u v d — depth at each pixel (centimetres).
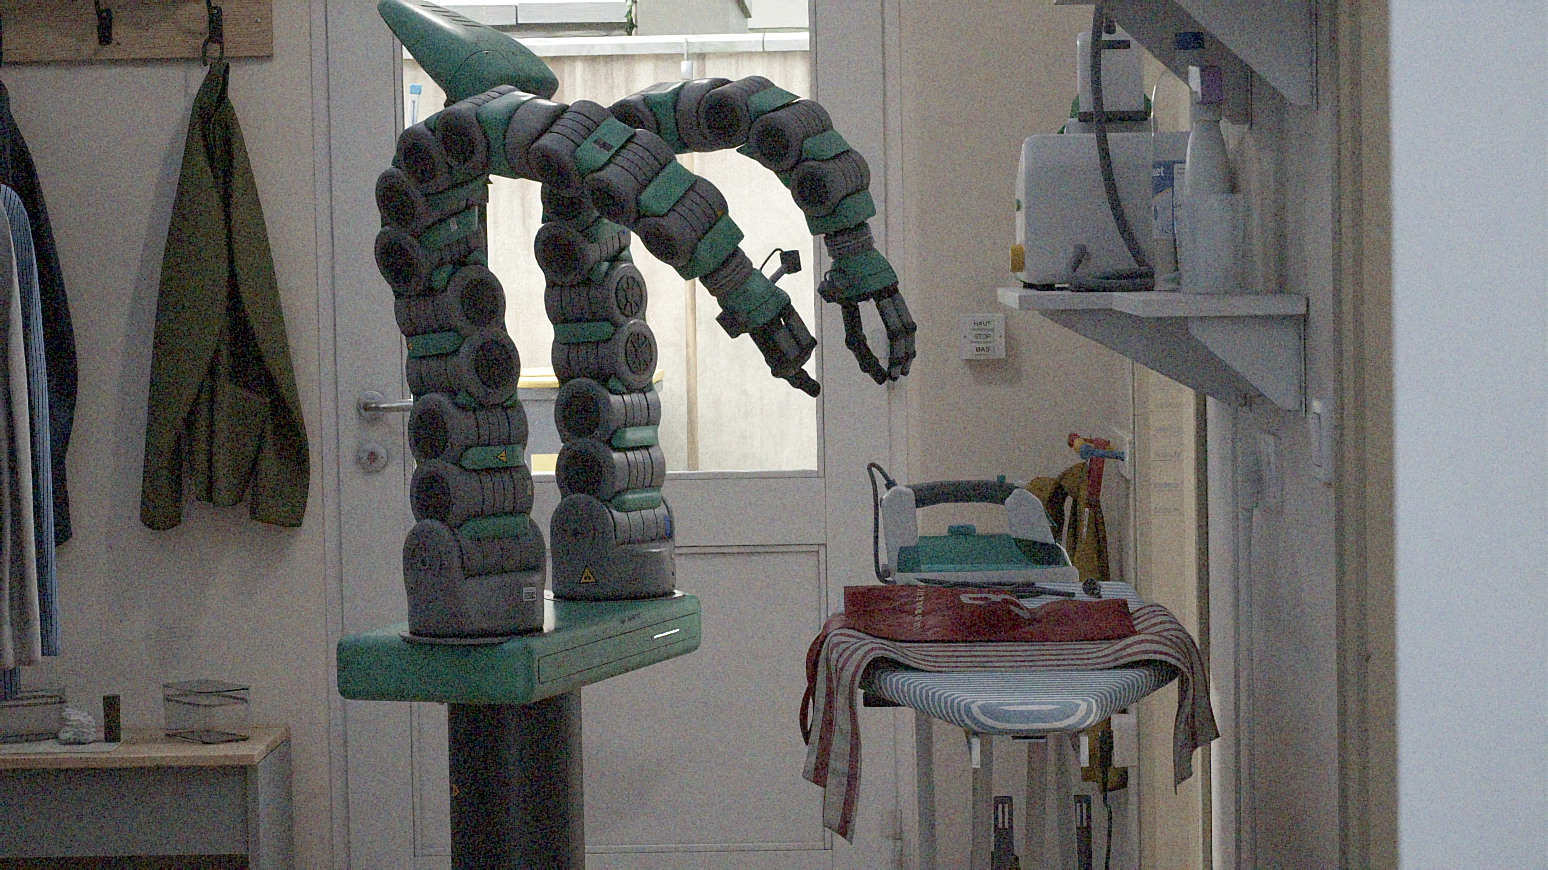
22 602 478.9
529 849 437.0
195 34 633.0
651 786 640.3
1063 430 635.3
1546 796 41.8
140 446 639.4
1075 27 631.4
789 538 636.0
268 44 632.8
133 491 639.9
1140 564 572.2
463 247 416.7
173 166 636.5
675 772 640.1
